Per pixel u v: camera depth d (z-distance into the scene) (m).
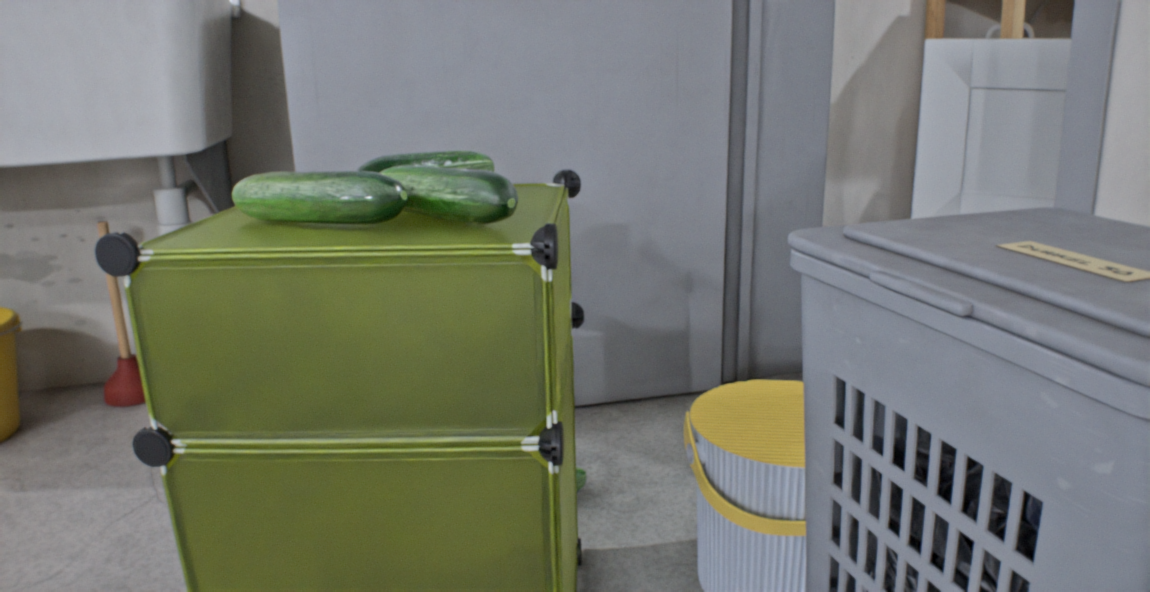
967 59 1.395
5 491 1.349
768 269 1.742
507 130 1.465
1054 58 1.310
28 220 1.719
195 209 1.817
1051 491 0.432
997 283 0.489
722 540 1.003
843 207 2.297
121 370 1.727
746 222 1.682
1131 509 0.385
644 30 1.478
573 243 1.554
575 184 0.989
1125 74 0.729
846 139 2.242
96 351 1.833
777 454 0.935
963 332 0.475
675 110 1.533
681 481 1.360
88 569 1.125
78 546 1.182
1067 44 1.292
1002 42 1.353
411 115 1.417
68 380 1.831
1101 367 0.382
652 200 1.570
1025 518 0.584
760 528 0.929
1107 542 0.399
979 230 0.620
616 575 1.111
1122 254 0.533
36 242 1.736
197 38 1.294
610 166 1.531
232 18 1.696
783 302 1.775
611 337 1.627
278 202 0.721
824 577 0.698
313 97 1.370
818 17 1.620
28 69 1.199
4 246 1.719
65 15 1.188
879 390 0.581
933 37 2.178
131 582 1.096
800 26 1.614
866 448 0.608
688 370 1.692
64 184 1.723
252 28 1.753
